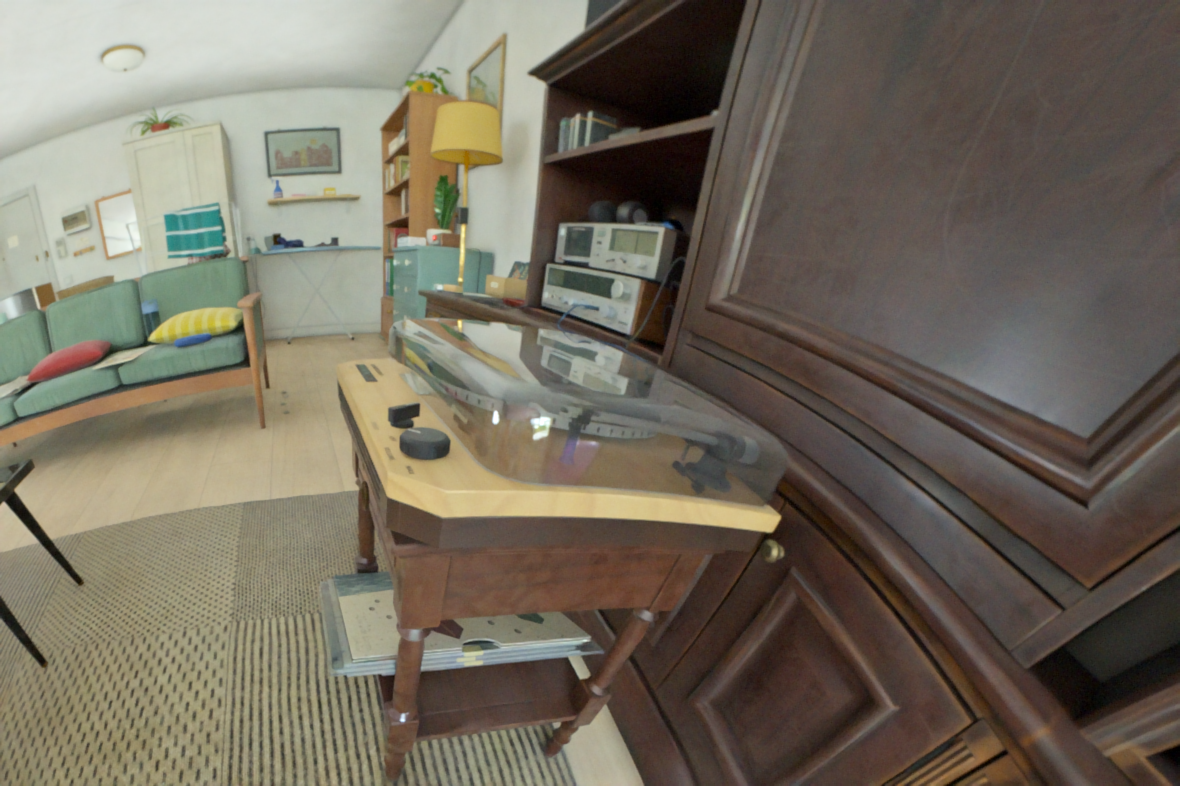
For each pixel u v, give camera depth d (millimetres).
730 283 313
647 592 401
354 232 2627
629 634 472
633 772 710
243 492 1363
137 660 913
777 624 400
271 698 837
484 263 1551
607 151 372
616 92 311
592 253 611
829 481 284
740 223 239
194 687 861
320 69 1204
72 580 1118
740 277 294
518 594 391
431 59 1001
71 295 1584
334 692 841
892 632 230
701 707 555
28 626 1011
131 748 777
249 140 1807
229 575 1076
